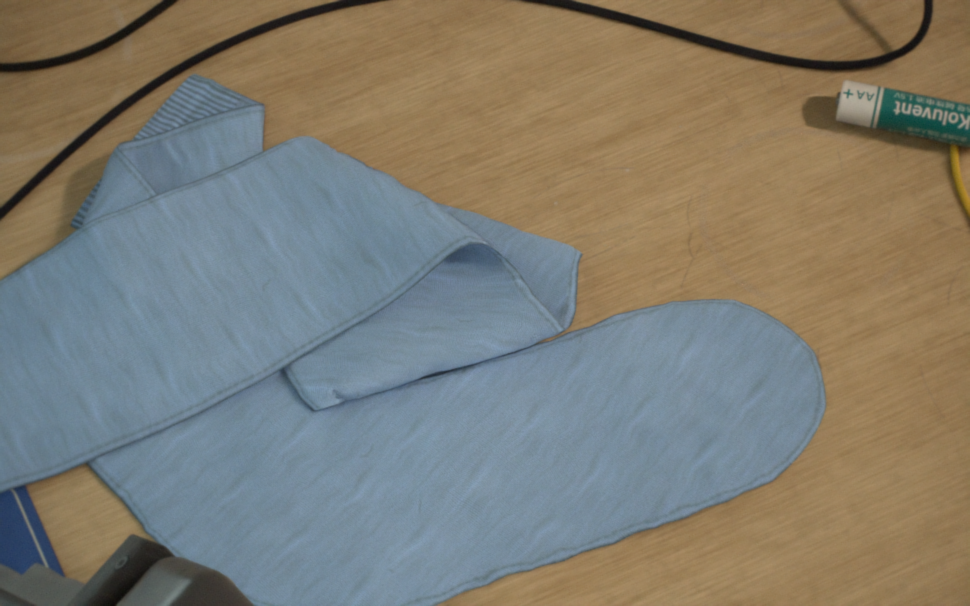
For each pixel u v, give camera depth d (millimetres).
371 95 997
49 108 991
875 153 988
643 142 989
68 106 992
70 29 1009
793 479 921
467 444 920
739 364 940
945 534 911
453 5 1018
